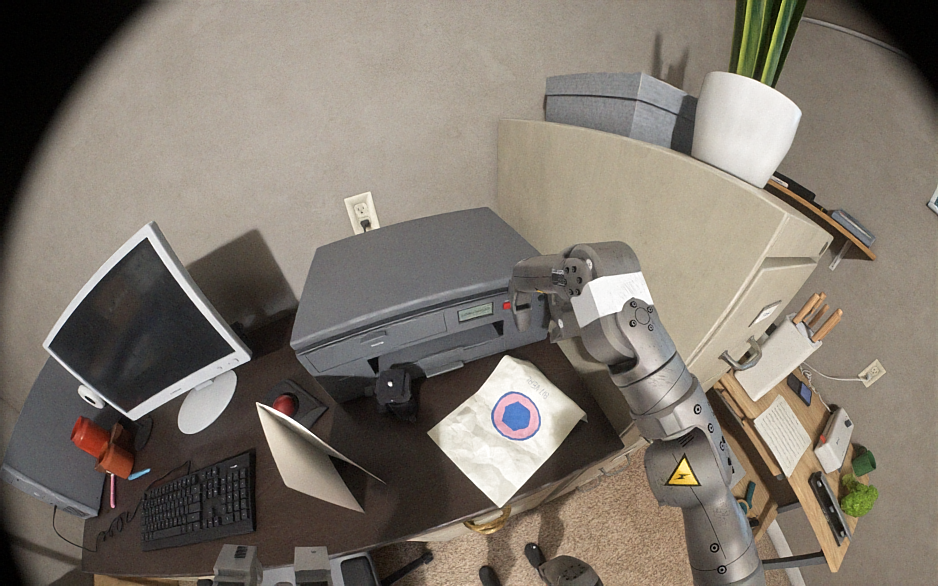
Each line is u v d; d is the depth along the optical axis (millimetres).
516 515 1163
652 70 383
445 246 434
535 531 1118
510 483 365
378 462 379
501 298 396
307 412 400
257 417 409
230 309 525
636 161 227
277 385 406
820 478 451
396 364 426
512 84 396
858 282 410
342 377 387
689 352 268
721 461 153
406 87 339
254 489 327
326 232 531
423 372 460
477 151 521
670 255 247
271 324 570
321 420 415
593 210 332
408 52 273
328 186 447
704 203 180
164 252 172
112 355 178
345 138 379
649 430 186
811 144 343
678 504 179
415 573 983
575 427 422
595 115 314
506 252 420
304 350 318
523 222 543
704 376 394
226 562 91
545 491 722
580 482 972
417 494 354
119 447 248
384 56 264
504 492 359
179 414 383
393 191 529
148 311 202
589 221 351
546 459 389
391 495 350
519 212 541
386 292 354
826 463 476
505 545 1079
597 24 270
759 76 101
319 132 341
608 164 266
